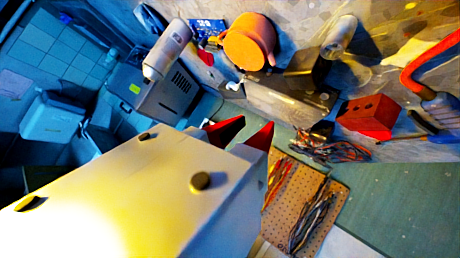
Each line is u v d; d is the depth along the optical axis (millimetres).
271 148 653
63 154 1282
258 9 202
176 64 586
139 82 573
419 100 182
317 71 191
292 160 610
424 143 244
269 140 85
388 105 205
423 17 114
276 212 576
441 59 131
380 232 459
